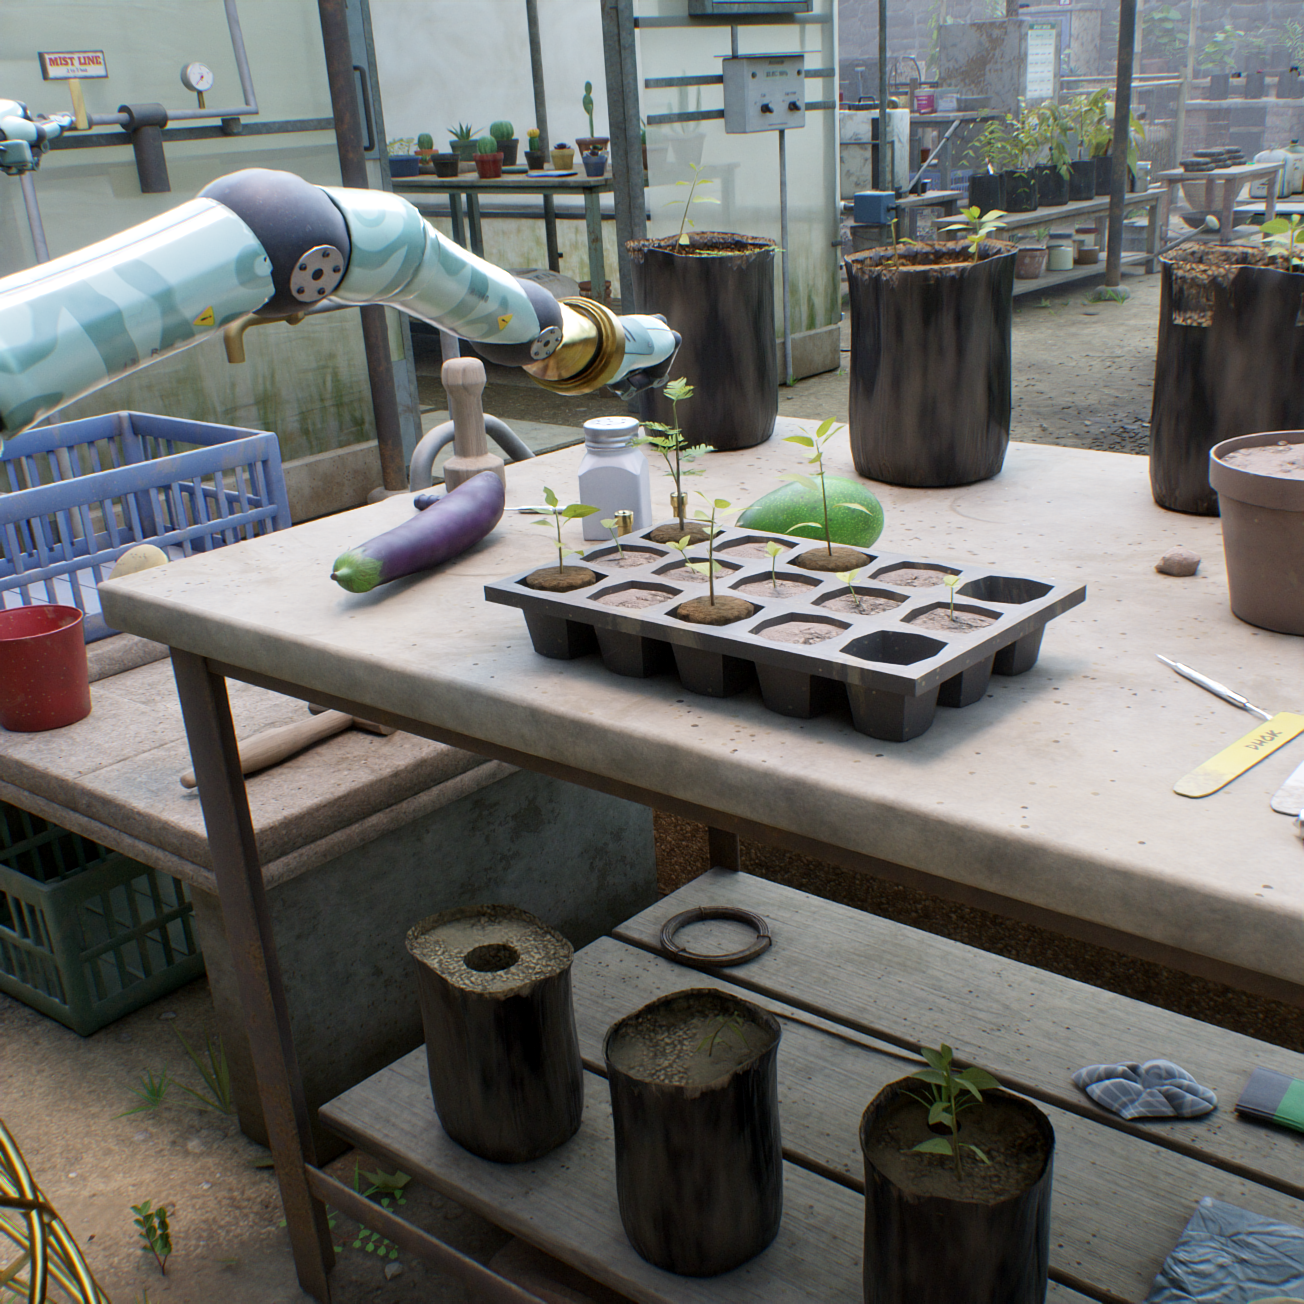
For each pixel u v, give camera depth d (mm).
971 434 1261
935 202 6825
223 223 688
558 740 885
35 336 635
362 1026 1597
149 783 1504
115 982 1940
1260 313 1093
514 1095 1269
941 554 1112
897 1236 1002
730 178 4958
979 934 1792
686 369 1410
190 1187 1584
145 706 1696
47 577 1835
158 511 1927
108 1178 1605
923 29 16541
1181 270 1107
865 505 1069
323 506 4017
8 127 1232
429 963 1269
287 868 1434
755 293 1396
